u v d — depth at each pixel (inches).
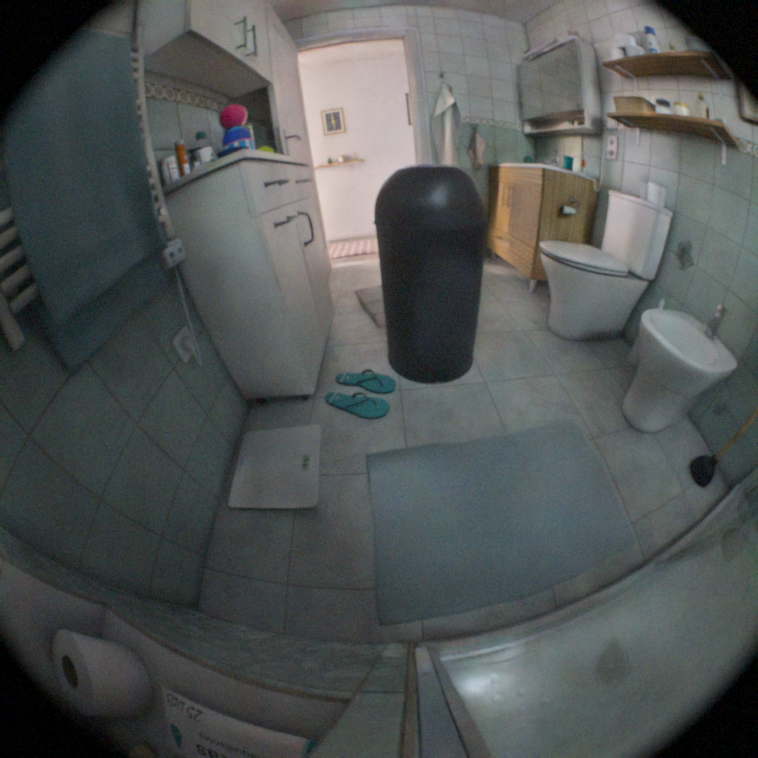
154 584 12.91
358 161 92.06
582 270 32.52
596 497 22.39
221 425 30.59
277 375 34.37
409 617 17.32
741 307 12.15
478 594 18.06
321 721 3.68
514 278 68.22
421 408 36.23
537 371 39.20
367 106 74.97
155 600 12.09
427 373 38.30
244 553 22.50
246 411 37.54
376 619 17.58
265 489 27.68
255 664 6.53
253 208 19.90
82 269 7.99
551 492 24.40
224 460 29.99
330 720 3.75
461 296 30.26
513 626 13.77
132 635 4.51
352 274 78.15
